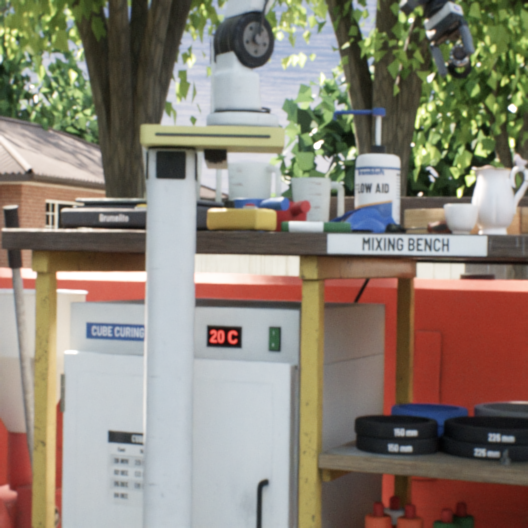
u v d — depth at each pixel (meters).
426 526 3.144
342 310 2.735
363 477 2.882
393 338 3.243
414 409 2.792
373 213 2.842
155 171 2.347
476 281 3.188
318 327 2.436
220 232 2.468
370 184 2.966
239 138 2.313
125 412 2.610
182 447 2.348
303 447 2.444
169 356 2.345
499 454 2.371
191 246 2.357
